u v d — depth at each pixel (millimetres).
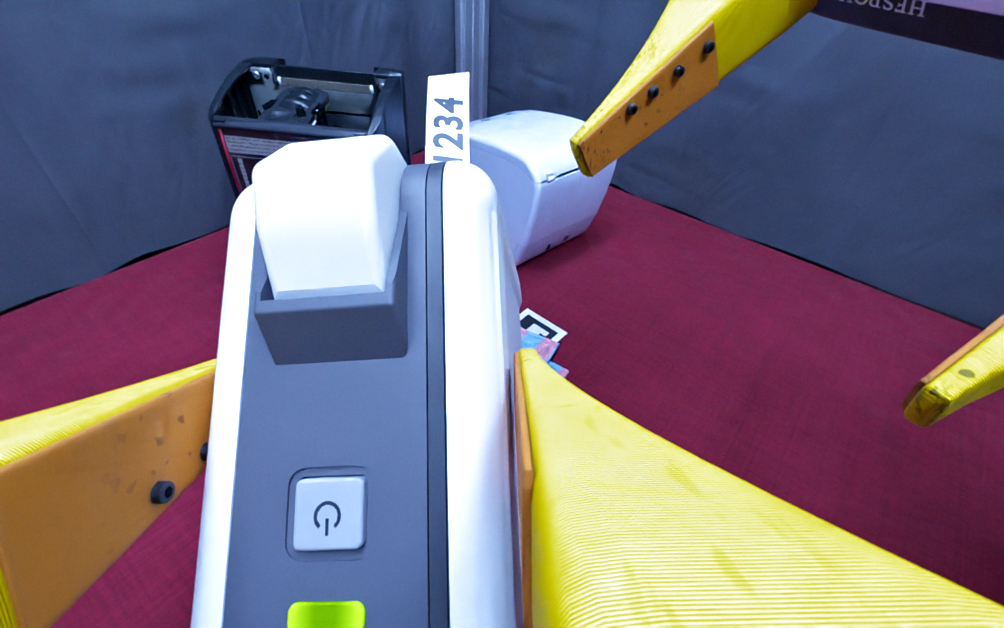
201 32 490
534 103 764
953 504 368
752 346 489
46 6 397
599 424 57
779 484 372
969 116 457
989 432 423
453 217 84
